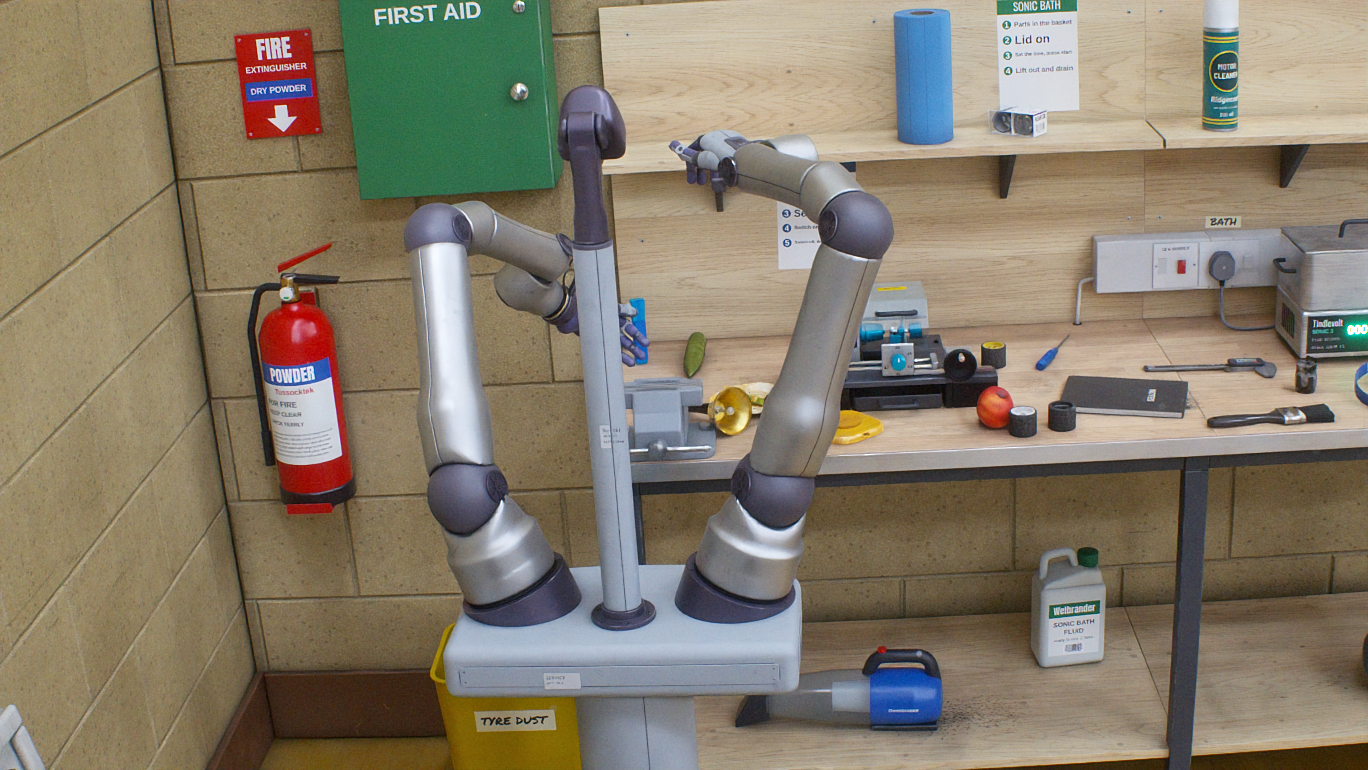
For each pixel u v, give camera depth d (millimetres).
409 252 2515
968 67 3204
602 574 2409
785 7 3181
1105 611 3542
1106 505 3510
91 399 2894
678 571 2563
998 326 3363
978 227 3305
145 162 3198
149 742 3061
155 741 3098
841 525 3547
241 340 3466
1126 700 3209
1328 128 3084
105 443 2944
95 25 2955
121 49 3079
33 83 2687
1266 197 3260
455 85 3123
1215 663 3307
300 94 3288
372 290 3420
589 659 2361
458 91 3126
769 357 3280
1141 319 3349
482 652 2377
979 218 3300
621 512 2365
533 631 2415
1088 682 3282
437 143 3160
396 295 3421
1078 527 3528
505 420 3501
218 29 3256
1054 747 3079
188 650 3303
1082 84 3204
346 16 3087
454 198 3351
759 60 3217
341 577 3635
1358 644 3322
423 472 3546
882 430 2894
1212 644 3377
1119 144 3069
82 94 2891
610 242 2253
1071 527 3529
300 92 3287
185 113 3314
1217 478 3480
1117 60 3186
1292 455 2839
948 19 3063
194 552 3378
